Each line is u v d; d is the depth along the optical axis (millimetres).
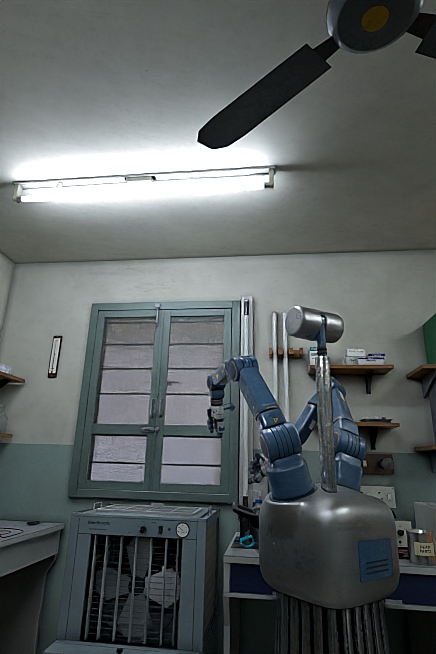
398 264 2534
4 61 1409
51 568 2254
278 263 2636
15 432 2514
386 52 1341
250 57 1370
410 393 2297
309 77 1145
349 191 2022
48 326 2705
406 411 2271
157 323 2567
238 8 1224
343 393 1814
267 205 2150
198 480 2278
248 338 2431
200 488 2255
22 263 2873
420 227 2306
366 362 2222
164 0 1208
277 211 2199
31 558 2014
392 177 1916
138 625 1731
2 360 2672
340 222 2281
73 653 1565
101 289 2739
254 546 1802
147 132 1696
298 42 1317
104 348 2682
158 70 1425
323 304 2516
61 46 1352
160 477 2307
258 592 1583
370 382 2272
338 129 1652
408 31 1012
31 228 2431
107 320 2643
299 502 1250
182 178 1958
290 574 1212
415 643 1865
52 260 2816
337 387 1802
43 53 1377
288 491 1279
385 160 1812
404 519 1898
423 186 1971
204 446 2330
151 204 2170
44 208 2232
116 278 2750
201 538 1730
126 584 1779
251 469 1824
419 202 2090
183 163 1866
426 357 2345
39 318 2731
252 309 2522
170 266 2727
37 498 2378
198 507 2195
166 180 1967
